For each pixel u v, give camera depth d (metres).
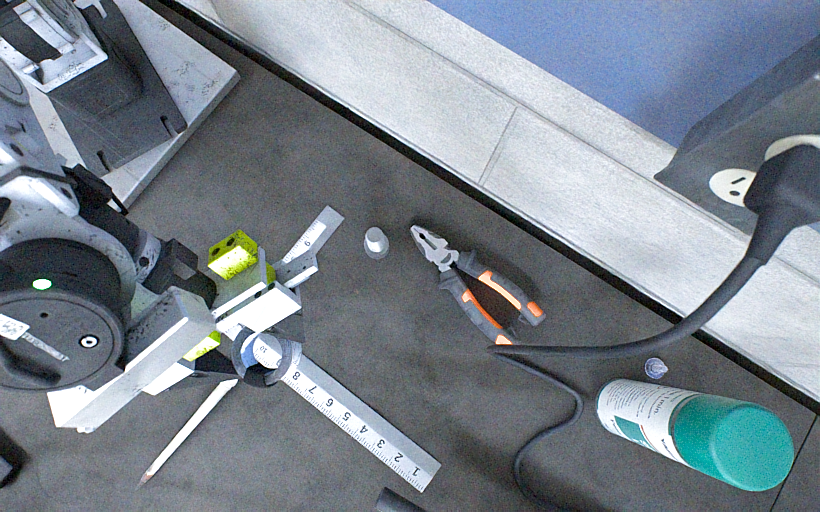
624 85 0.293
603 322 0.545
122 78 0.520
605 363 0.537
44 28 0.409
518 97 0.368
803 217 0.198
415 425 0.524
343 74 0.521
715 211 0.279
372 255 0.534
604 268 0.572
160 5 0.606
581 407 0.521
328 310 0.544
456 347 0.538
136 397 0.526
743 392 0.533
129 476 0.512
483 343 0.539
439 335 0.540
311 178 0.570
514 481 0.515
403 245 0.557
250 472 0.514
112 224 0.274
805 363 0.481
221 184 0.568
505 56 0.335
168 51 0.575
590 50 0.284
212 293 0.331
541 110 0.366
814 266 0.339
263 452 0.517
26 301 0.188
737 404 0.339
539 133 0.396
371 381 0.531
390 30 0.391
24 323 0.192
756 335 0.491
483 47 0.340
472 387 0.531
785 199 0.196
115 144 0.544
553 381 0.526
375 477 0.514
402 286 0.549
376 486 0.513
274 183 0.568
